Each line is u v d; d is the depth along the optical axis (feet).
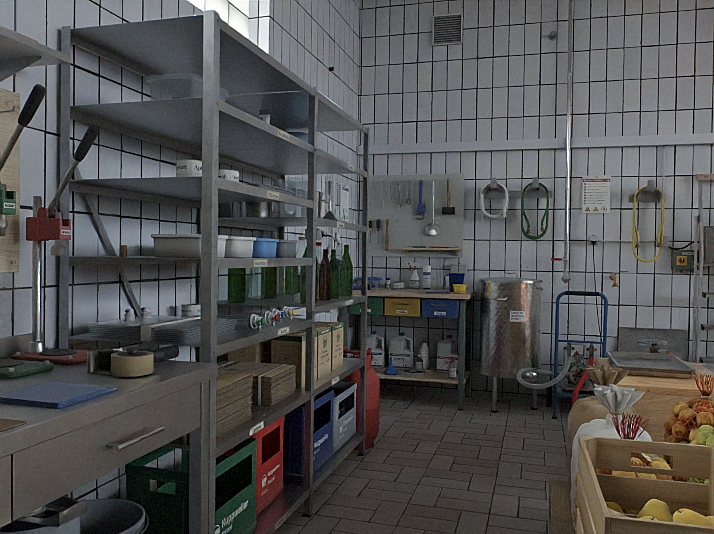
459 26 16.715
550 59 16.110
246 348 9.344
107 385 4.774
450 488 10.121
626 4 15.578
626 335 15.630
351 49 16.848
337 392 12.028
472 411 15.126
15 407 4.065
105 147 7.378
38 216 5.873
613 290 15.756
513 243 16.436
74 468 4.116
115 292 7.604
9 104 5.951
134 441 4.504
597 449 4.991
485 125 16.598
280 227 12.193
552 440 12.823
